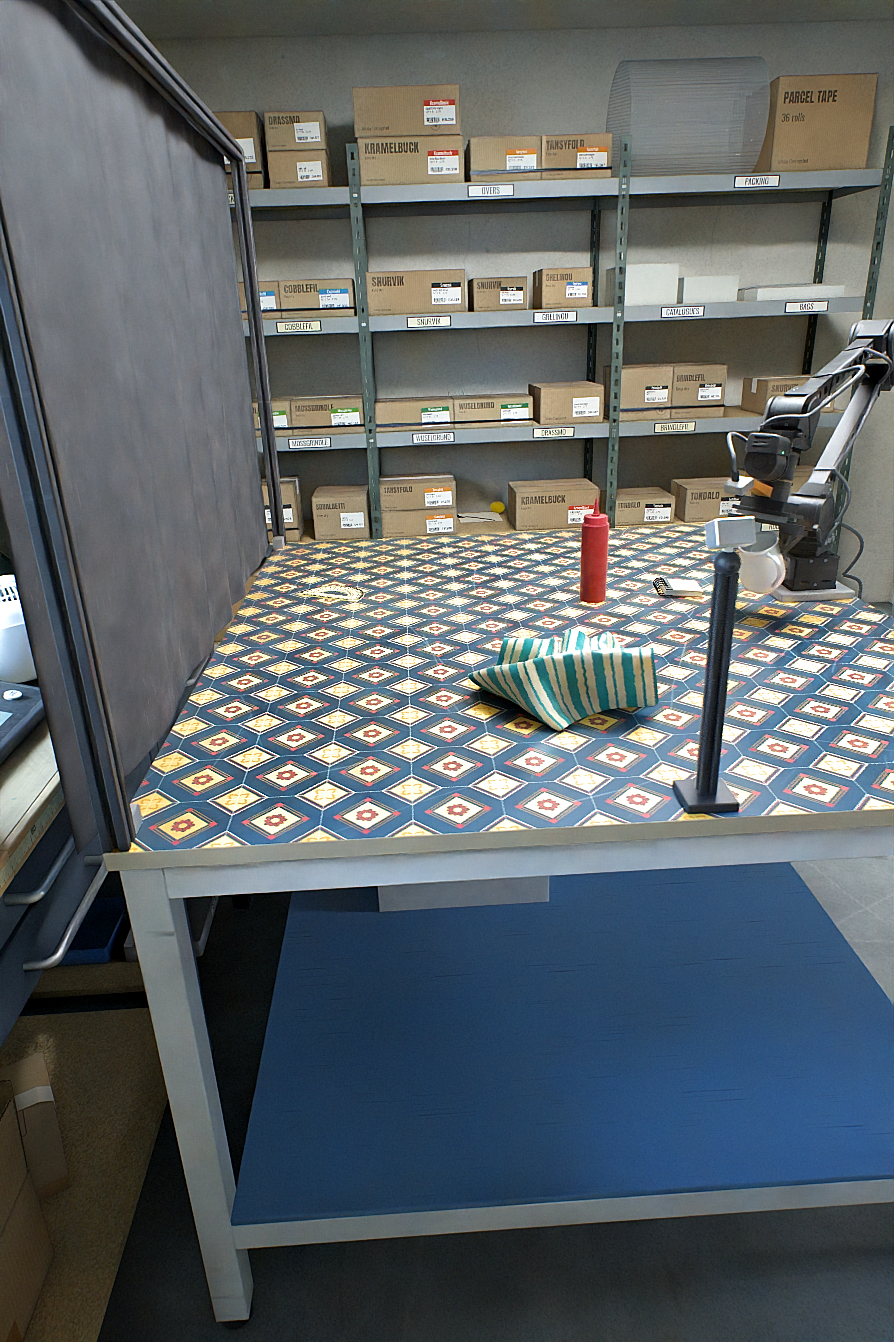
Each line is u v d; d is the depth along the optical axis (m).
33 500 0.784
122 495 1.083
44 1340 1.108
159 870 0.955
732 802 0.961
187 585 1.405
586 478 3.931
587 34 3.300
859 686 1.271
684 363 3.534
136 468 1.144
